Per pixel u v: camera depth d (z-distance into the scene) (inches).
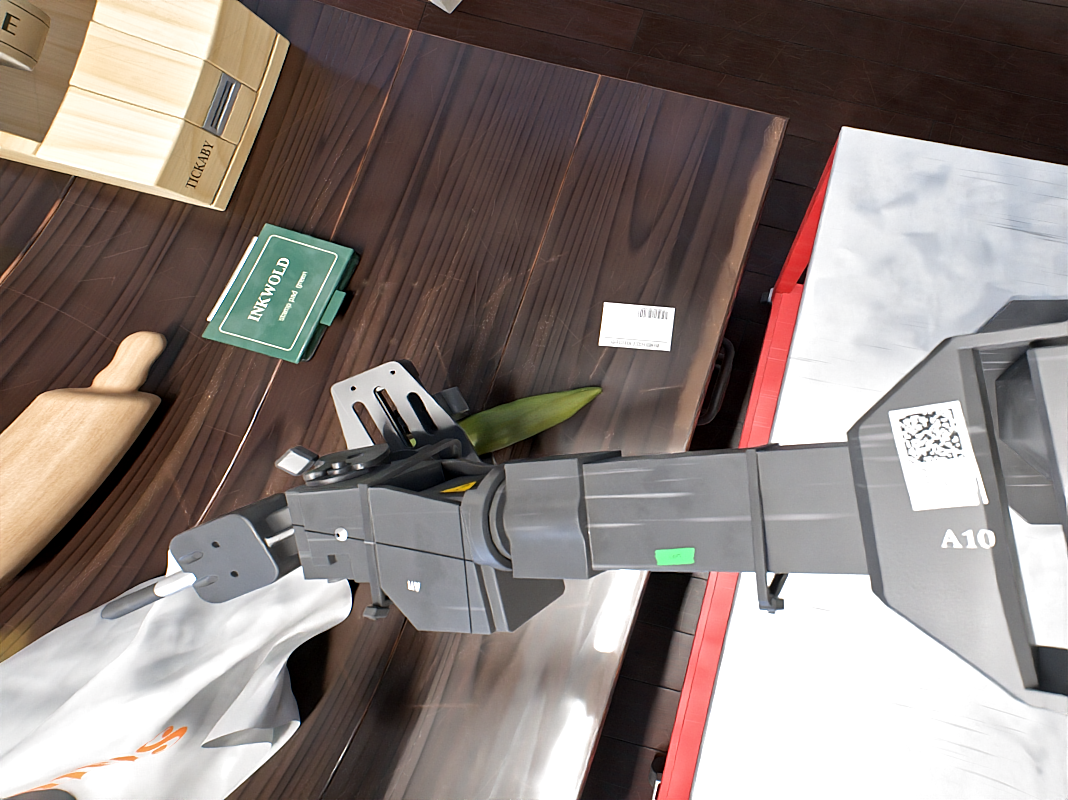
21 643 19.59
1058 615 20.10
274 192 21.27
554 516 8.75
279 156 21.43
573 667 19.28
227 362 20.52
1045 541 20.39
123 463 20.14
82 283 20.85
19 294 20.80
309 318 19.99
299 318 19.99
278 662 17.81
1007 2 61.31
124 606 14.00
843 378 21.09
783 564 7.49
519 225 21.11
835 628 20.05
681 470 8.17
